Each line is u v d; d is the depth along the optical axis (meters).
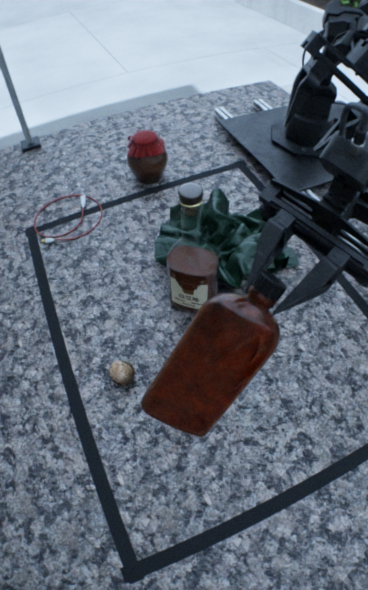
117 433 0.600
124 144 1.076
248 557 0.486
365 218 0.386
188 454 0.577
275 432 0.591
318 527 0.503
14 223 0.900
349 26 0.544
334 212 0.360
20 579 0.470
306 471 0.552
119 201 0.924
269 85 1.284
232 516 0.520
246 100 1.214
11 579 0.470
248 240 0.743
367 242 0.353
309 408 0.610
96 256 0.822
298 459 0.564
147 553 0.494
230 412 0.614
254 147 0.980
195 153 1.032
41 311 0.744
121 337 0.703
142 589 0.465
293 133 0.960
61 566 0.483
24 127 1.050
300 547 0.489
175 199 0.920
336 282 0.757
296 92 0.425
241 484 0.547
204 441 0.588
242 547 0.494
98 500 0.539
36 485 0.552
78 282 0.782
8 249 0.849
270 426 0.597
